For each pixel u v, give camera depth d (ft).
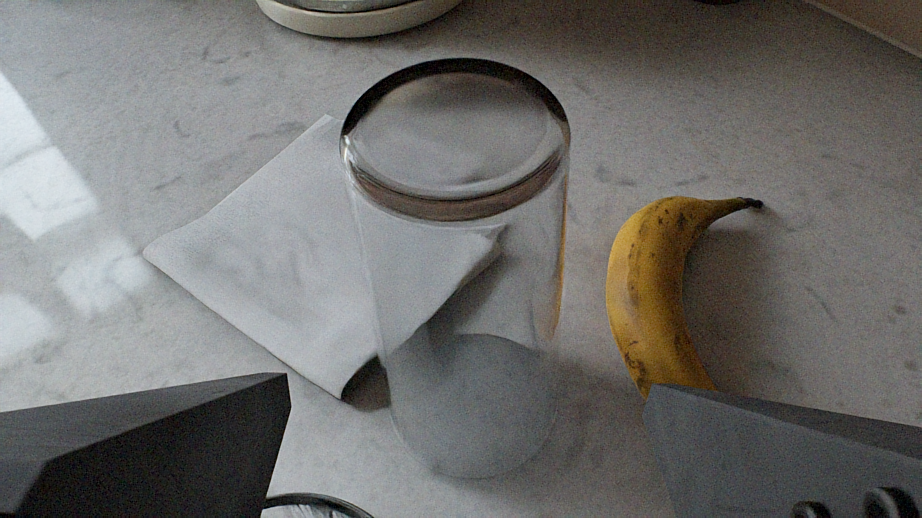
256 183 1.215
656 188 1.173
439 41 1.492
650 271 0.921
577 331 0.995
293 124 1.332
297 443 0.903
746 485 0.323
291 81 1.424
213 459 0.306
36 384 0.979
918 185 1.149
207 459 0.298
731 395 0.399
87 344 1.021
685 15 1.515
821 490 0.260
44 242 1.162
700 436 0.382
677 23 1.496
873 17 1.424
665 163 1.212
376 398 0.941
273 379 0.420
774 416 0.307
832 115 1.275
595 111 1.313
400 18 1.473
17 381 0.984
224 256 1.091
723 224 1.113
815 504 0.257
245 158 1.275
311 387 0.957
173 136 1.328
